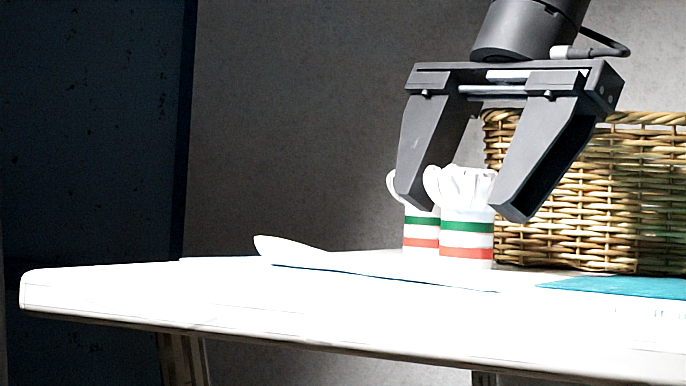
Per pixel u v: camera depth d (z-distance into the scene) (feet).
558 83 1.983
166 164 4.093
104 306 1.413
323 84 3.566
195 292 1.365
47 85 4.323
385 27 3.486
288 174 3.607
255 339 1.329
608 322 1.228
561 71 1.993
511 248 2.300
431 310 1.254
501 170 2.006
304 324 1.299
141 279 1.424
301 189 3.586
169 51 4.103
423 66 2.301
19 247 4.353
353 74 3.525
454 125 2.223
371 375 3.469
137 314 1.393
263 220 3.638
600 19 3.217
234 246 3.679
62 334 4.258
